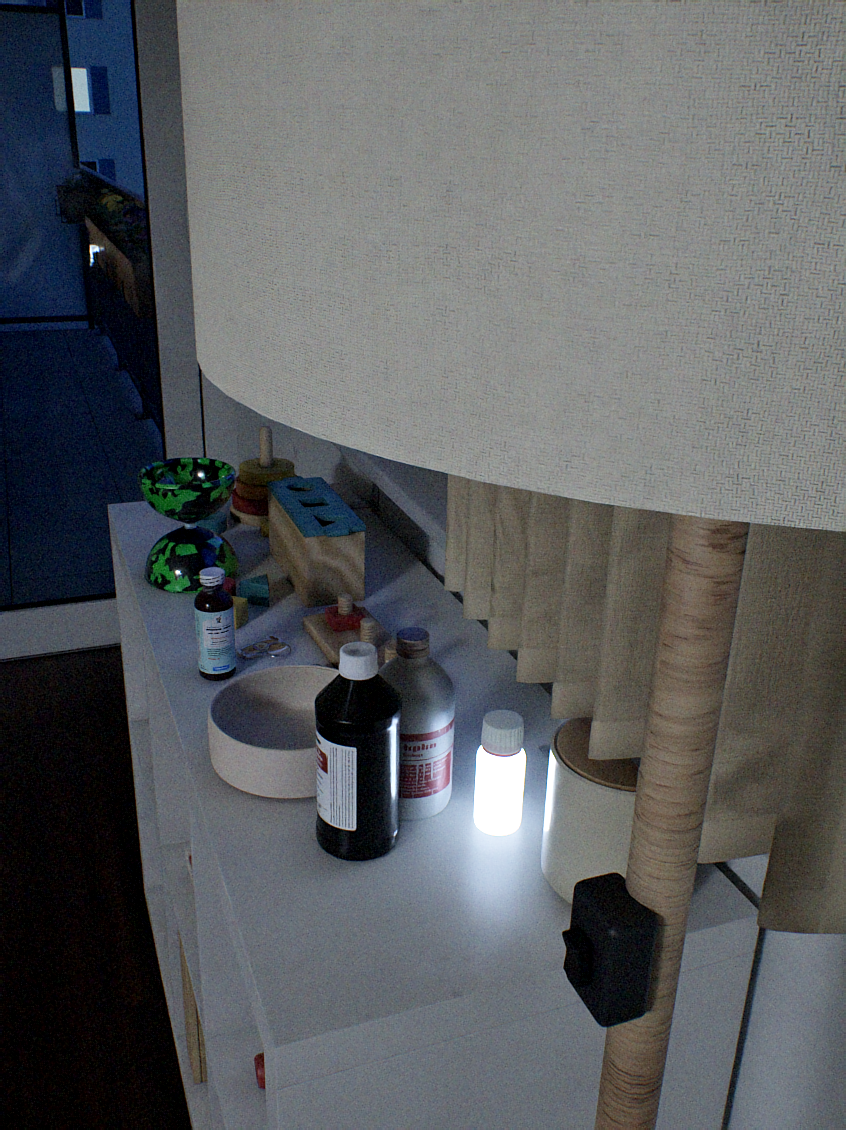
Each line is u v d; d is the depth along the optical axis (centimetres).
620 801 75.3
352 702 81.1
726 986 83.2
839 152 15.6
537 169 17.2
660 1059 42.8
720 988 83.0
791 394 17.0
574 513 69.9
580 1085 81.2
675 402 17.6
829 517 17.6
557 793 79.3
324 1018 70.8
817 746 51.9
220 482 130.5
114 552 163.6
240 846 87.4
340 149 19.5
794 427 17.2
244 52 21.1
